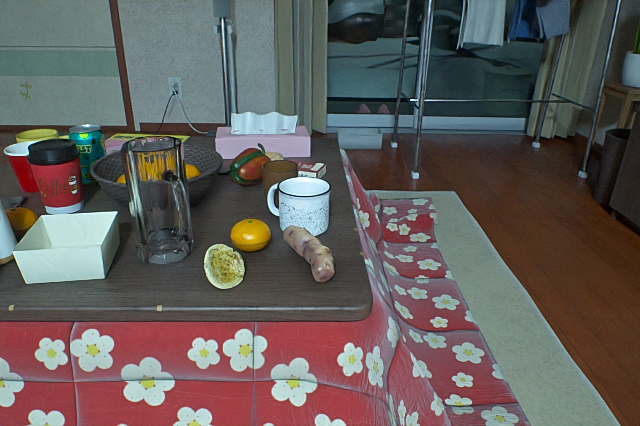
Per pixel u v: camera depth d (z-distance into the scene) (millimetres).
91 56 2627
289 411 655
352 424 631
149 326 632
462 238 1624
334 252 765
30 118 2760
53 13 2529
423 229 1632
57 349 620
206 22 2563
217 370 634
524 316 1236
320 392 635
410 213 1768
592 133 2150
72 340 621
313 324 640
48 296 642
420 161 2386
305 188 854
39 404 636
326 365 628
